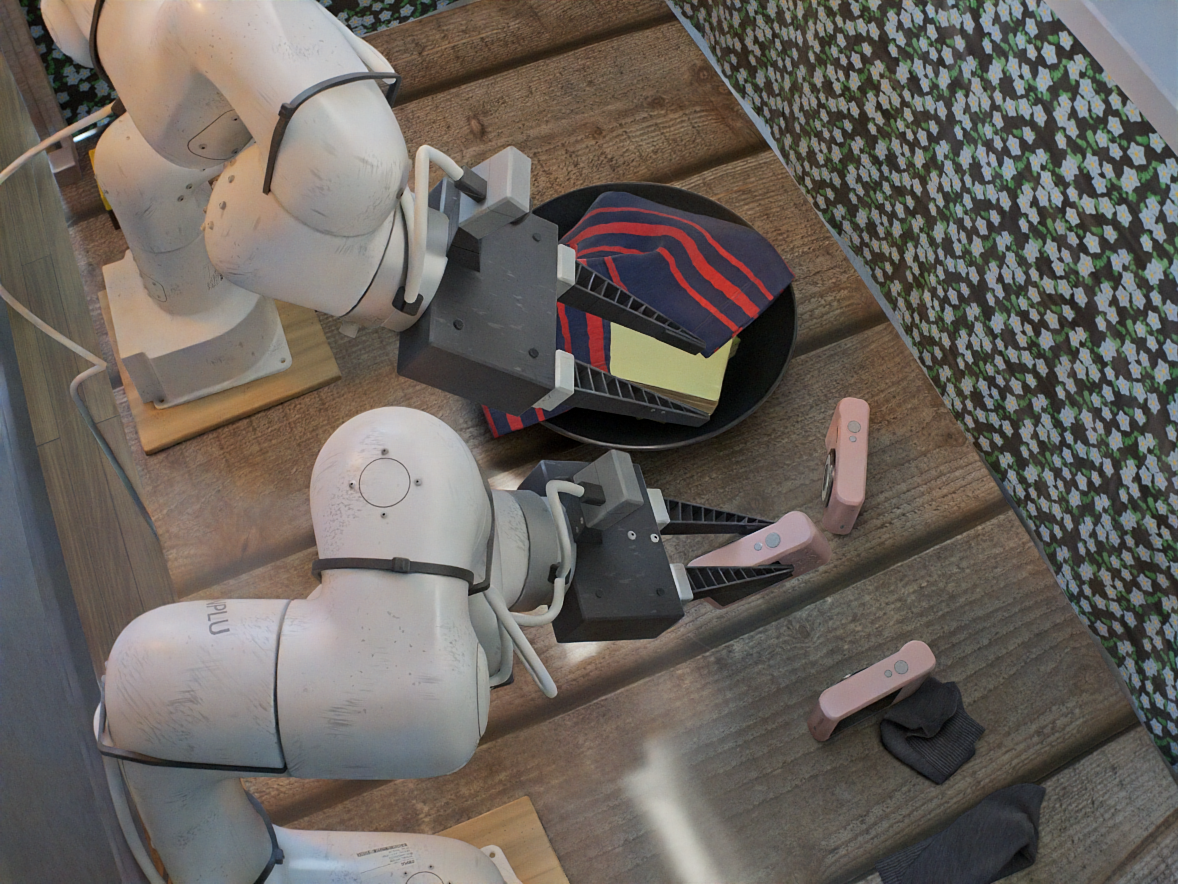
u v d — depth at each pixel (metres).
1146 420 0.898
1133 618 1.008
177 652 0.547
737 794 1.005
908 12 0.992
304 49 0.630
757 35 1.256
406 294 0.673
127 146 0.929
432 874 0.689
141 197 0.951
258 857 0.674
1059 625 1.075
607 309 0.806
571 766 1.013
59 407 2.049
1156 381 0.872
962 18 0.927
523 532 0.813
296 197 0.628
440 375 0.716
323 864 0.690
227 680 0.542
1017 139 0.917
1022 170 0.927
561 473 0.879
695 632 1.068
